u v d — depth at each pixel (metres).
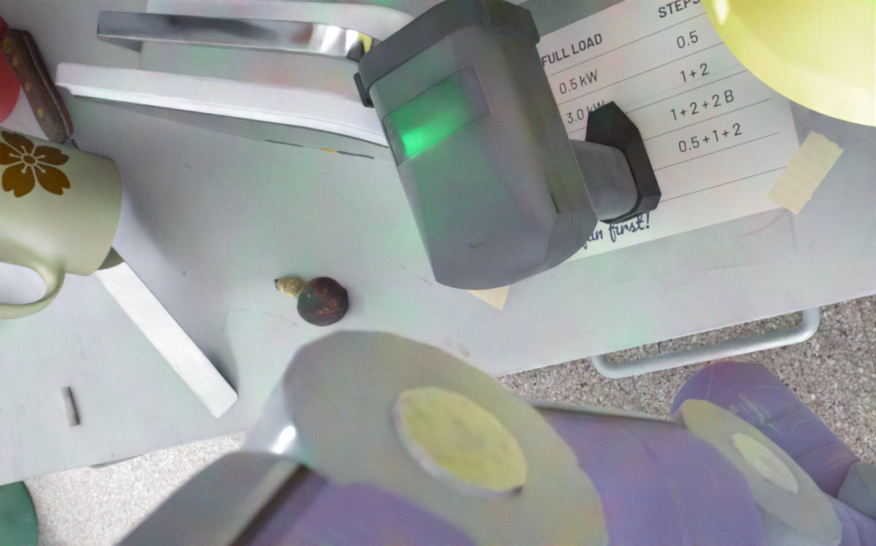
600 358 0.544
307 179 0.536
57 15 0.646
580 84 0.425
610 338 0.441
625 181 0.381
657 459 0.059
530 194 0.270
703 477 0.061
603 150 0.370
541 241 0.273
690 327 0.417
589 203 0.298
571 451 0.051
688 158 0.402
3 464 0.815
